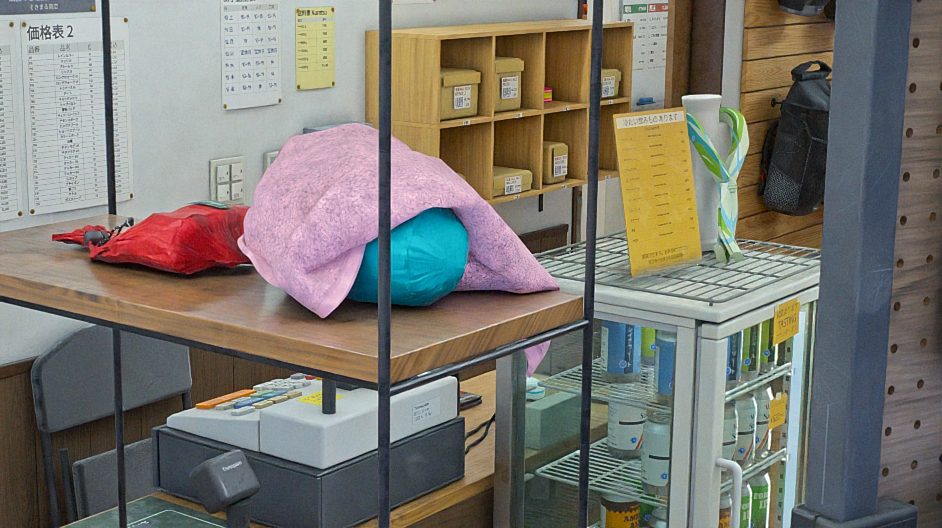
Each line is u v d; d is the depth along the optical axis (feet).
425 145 13.536
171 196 12.143
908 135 2.853
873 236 2.778
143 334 3.786
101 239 4.261
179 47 12.005
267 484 7.615
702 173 8.496
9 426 11.132
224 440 7.825
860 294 2.786
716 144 8.546
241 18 12.486
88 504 11.273
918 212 2.894
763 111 20.226
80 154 11.337
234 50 12.469
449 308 3.671
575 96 15.413
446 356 3.392
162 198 12.070
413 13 14.258
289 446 7.552
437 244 3.575
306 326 3.482
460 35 13.521
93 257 4.094
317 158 3.727
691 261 8.176
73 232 4.350
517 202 16.037
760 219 20.583
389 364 3.204
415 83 13.496
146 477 11.707
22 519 11.339
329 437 7.449
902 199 2.863
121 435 5.002
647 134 7.956
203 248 3.940
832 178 2.802
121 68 11.560
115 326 3.844
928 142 2.875
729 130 8.617
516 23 15.272
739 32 19.541
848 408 2.829
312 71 13.240
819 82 20.049
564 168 15.258
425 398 8.033
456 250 3.605
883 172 2.762
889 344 2.915
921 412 3.003
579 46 15.294
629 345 8.245
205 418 7.887
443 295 3.642
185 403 12.291
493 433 9.180
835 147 2.788
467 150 14.287
